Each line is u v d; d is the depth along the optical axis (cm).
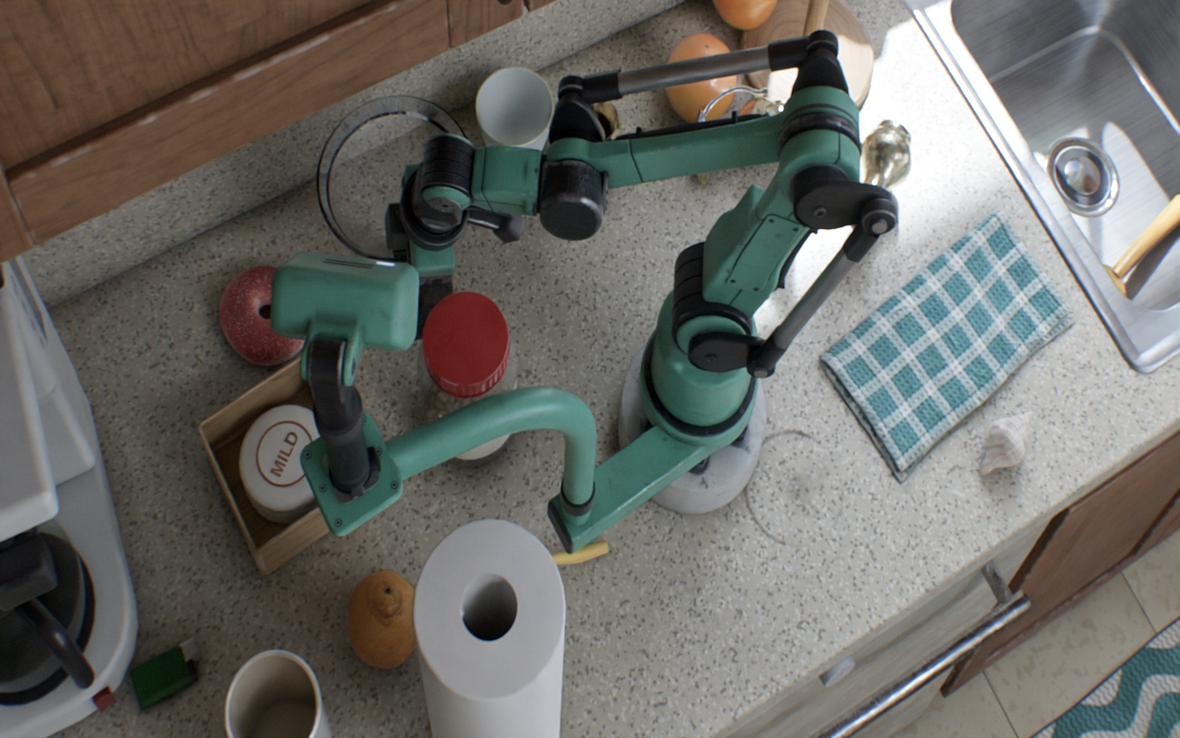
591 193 106.3
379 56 89.3
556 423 105.8
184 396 134.4
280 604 126.3
